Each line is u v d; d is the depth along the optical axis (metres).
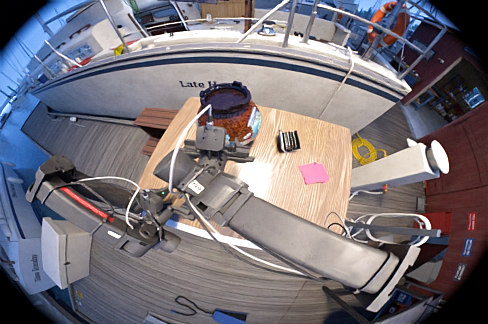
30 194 0.093
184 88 1.057
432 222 0.809
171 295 0.929
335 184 0.522
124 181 1.441
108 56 0.770
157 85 1.030
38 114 2.318
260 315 0.822
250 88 0.966
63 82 0.932
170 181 0.166
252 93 1.019
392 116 1.851
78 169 1.494
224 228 0.470
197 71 0.851
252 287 1.010
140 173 1.479
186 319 0.764
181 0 0.401
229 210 0.155
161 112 1.060
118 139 1.661
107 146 1.625
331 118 1.116
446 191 0.855
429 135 1.325
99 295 0.744
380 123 1.762
